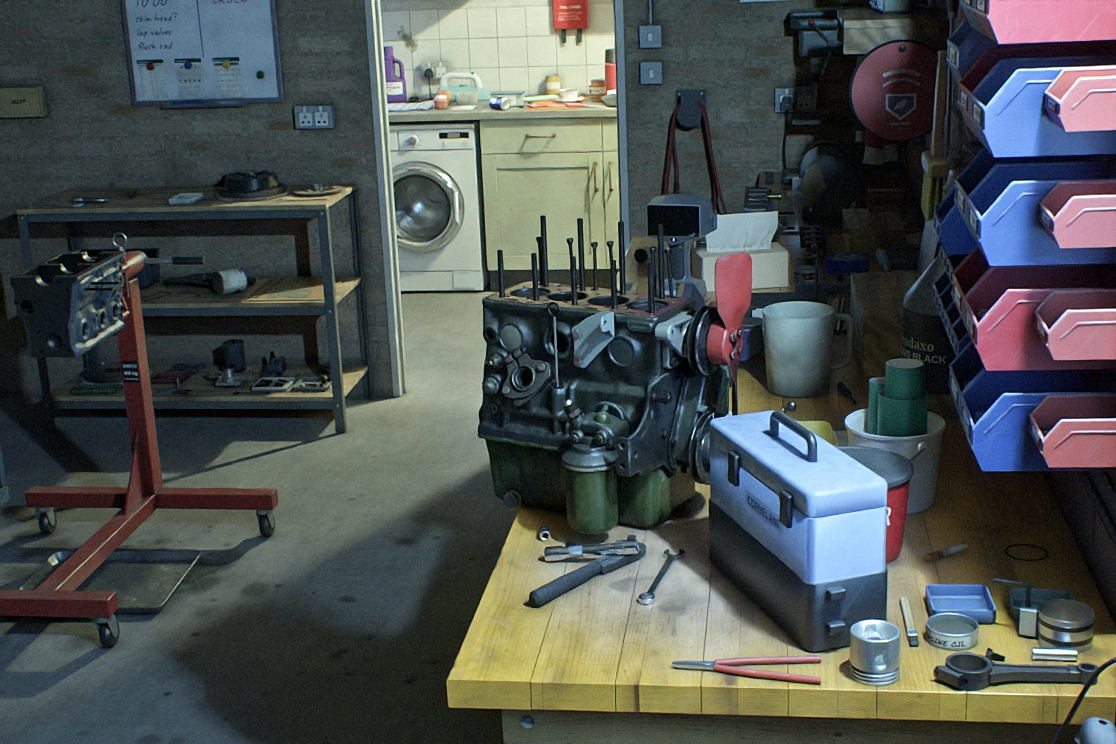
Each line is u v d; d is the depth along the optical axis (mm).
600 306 2461
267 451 5664
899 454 2386
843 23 4038
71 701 3885
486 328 2549
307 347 6233
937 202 3027
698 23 5678
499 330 2539
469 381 6411
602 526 2411
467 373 6524
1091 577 2254
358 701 3826
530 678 2026
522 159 7659
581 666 2052
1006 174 2087
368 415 6027
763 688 1978
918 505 2514
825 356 3111
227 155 6049
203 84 5965
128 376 4731
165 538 4897
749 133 5768
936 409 2957
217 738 3679
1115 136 1919
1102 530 2214
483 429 2577
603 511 2405
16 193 6204
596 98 7785
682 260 3874
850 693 1964
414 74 8197
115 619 4159
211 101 5981
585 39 8033
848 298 3886
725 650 2080
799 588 2055
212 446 5743
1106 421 1912
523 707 2029
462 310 7567
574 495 2405
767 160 5786
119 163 6114
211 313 5768
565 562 2382
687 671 2027
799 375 3104
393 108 7788
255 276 6175
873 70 4010
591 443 2402
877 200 5070
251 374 5970
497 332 2542
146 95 6006
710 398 2480
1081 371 2150
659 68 5700
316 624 4254
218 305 5755
